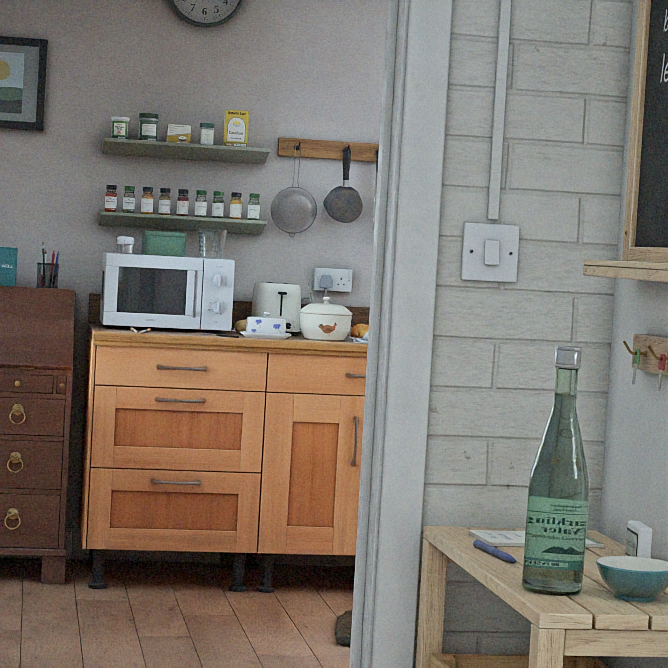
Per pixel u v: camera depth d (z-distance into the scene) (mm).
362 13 6686
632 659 2491
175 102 6583
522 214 2611
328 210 6635
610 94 2624
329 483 6157
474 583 2632
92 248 6561
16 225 6508
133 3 6535
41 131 6504
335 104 6689
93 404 6010
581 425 2646
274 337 6143
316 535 6151
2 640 5250
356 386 6145
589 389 2645
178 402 6040
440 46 2560
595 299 2638
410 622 2603
